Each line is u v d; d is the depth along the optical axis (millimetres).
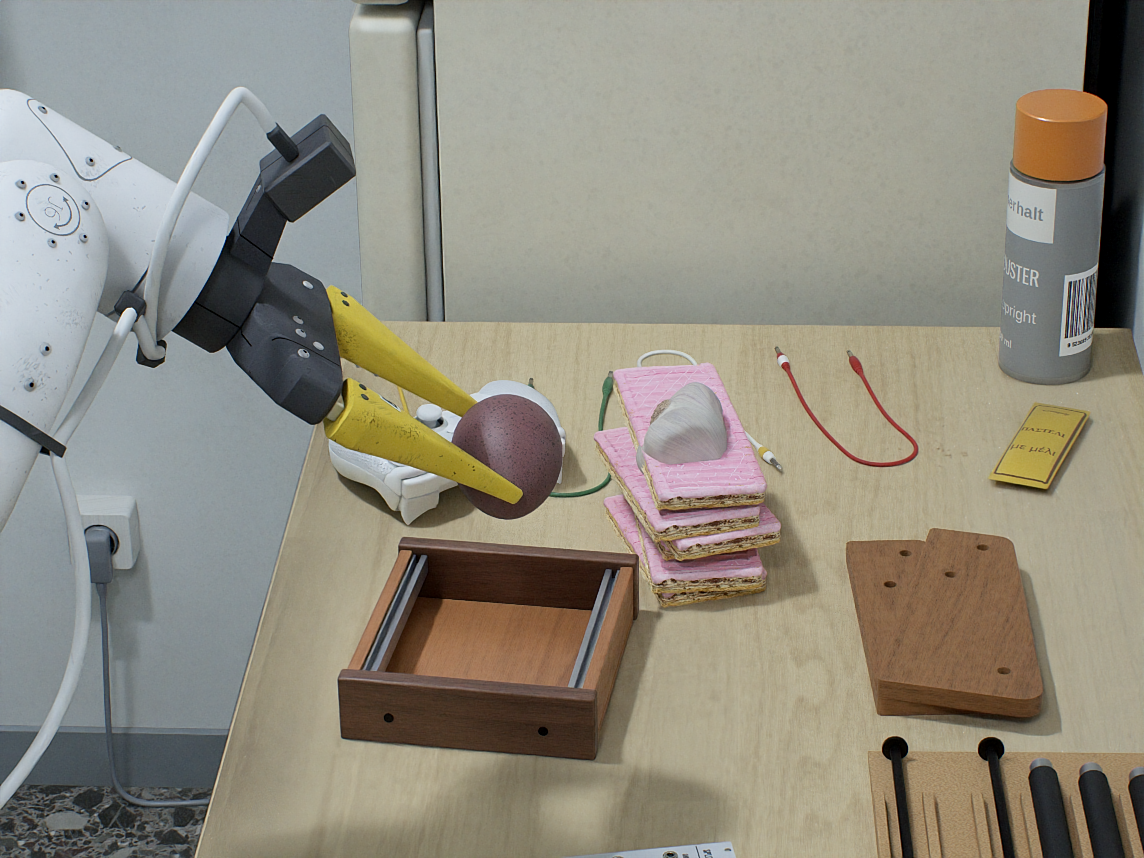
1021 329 2070
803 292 2228
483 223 2215
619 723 1703
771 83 2151
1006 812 1598
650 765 1664
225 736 3129
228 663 3100
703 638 1785
